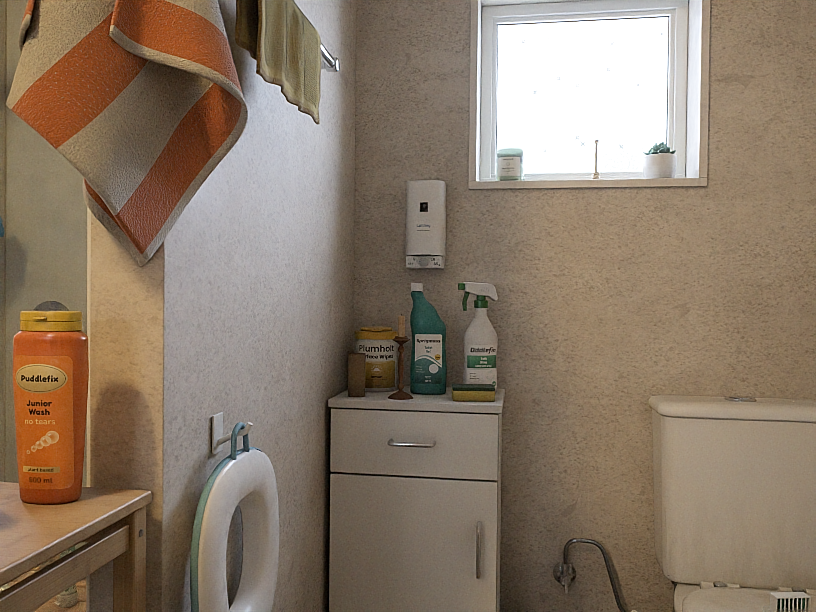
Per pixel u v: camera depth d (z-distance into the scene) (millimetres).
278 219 1267
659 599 1738
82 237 1965
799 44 1670
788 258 1680
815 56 1665
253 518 1076
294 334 1366
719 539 1548
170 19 799
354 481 1569
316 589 1540
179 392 906
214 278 1005
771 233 1686
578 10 1871
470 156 1785
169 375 879
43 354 766
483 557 1526
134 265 868
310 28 1153
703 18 1692
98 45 765
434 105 1810
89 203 842
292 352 1356
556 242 1766
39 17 749
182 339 912
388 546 1559
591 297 1754
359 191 1844
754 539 1537
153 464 868
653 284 1730
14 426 2007
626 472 1747
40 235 1985
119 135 780
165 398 870
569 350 1764
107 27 774
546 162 1917
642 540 1743
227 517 932
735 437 1536
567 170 1908
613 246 1744
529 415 1782
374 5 1831
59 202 1975
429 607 1546
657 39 1867
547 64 1913
